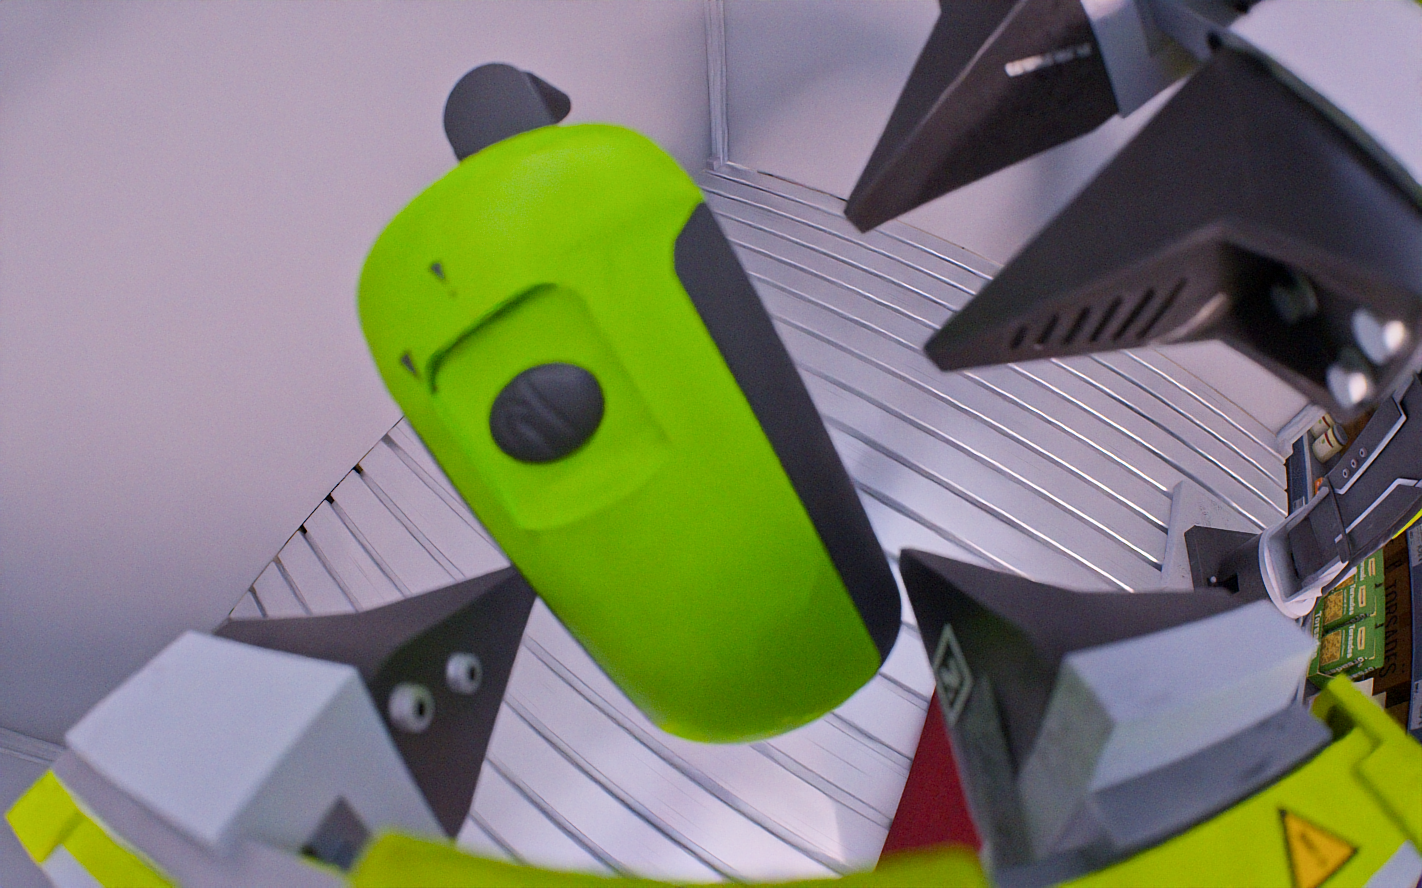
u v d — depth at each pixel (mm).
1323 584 224
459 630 76
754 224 697
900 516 454
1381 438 142
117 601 292
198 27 178
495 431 70
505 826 330
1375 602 607
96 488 255
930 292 608
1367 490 162
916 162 79
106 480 262
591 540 74
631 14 494
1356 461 169
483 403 71
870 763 346
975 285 614
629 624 81
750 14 564
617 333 65
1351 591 682
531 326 66
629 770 355
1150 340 55
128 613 306
